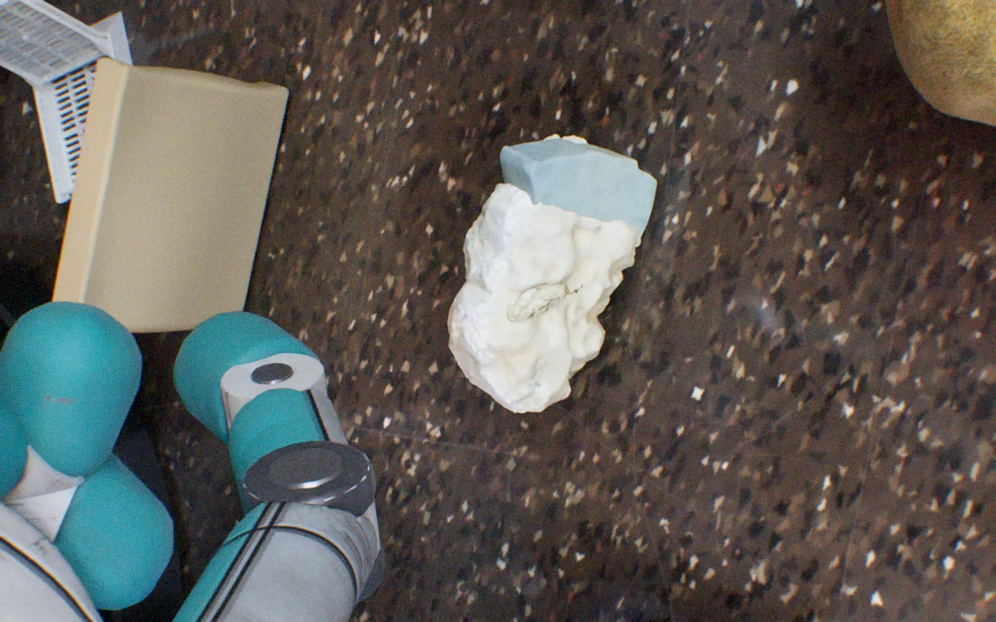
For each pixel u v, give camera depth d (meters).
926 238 0.297
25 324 0.242
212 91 0.353
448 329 0.318
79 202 0.338
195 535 0.393
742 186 0.316
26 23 0.387
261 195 0.376
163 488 0.394
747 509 0.317
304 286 0.374
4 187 0.425
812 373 0.309
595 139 0.333
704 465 0.322
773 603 0.315
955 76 0.252
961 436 0.295
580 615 0.337
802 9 0.309
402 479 0.360
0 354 0.246
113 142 0.333
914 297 0.299
